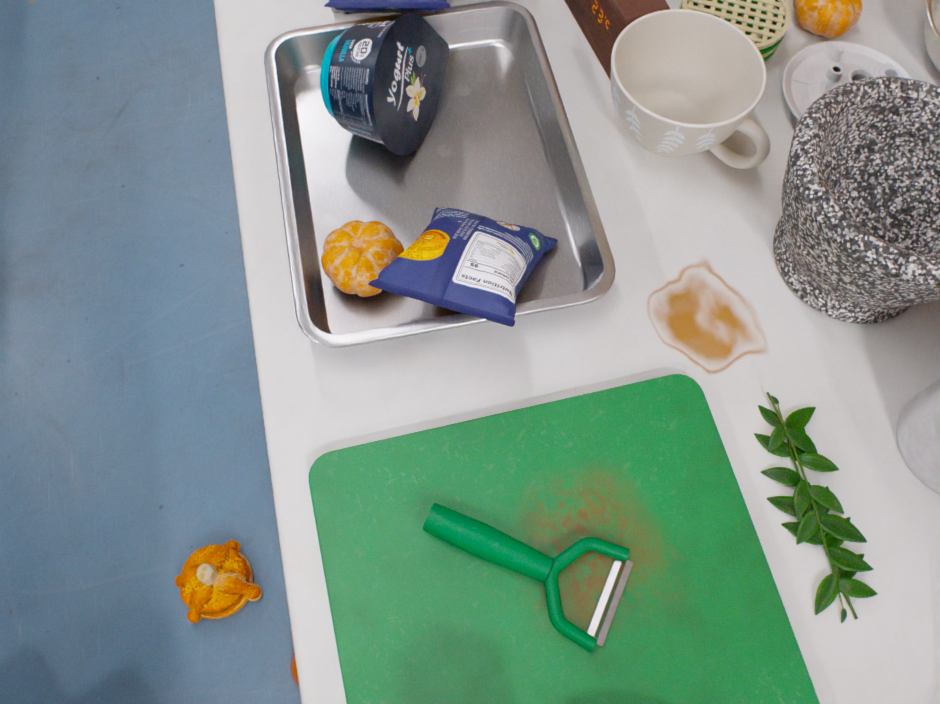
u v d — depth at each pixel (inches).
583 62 27.83
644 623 19.78
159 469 51.56
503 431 21.78
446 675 19.23
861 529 21.27
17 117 63.17
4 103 63.76
